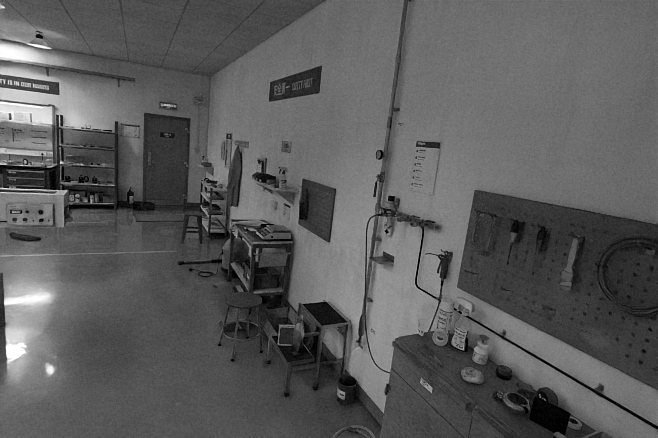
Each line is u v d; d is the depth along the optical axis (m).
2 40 6.851
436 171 2.058
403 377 1.770
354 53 2.863
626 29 1.267
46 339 3.031
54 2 4.276
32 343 2.958
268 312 3.680
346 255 2.931
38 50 7.104
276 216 4.408
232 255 4.601
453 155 1.953
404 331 2.289
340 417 2.523
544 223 1.492
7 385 2.476
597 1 1.349
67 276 4.272
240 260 4.655
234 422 2.375
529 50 1.581
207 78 8.509
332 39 3.192
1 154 7.190
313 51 3.536
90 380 2.612
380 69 2.553
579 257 1.372
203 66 7.368
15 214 3.011
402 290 2.311
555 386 1.465
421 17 2.189
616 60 1.293
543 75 1.525
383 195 2.502
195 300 4.026
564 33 1.452
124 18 4.611
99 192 7.919
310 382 2.858
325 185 3.262
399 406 1.794
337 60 3.106
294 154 3.929
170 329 3.390
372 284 2.605
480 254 1.767
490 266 1.716
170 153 8.513
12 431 2.126
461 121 1.908
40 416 2.253
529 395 1.455
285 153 4.168
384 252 2.477
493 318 1.722
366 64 2.710
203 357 3.024
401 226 2.328
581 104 1.393
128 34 5.415
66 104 7.470
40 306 3.540
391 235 2.418
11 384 2.490
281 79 4.300
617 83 1.289
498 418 1.330
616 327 1.264
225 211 6.936
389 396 1.865
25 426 2.169
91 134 7.761
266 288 3.947
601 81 1.334
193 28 4.715
